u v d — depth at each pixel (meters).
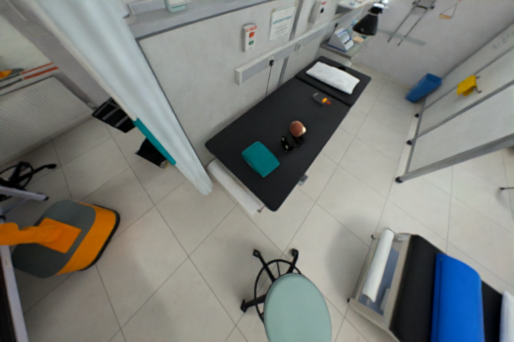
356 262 1.256
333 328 1.028
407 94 2.587
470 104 1.439
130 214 1.410
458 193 1.629
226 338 0.988
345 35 1.841
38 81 1.454
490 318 0.762
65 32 0.241
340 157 1.857
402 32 2.395
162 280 1.150
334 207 1.515
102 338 0.959
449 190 1.647
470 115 1.353
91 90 1.721
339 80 1.447
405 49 2.487
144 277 1.154
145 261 1.213
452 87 1.920
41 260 0.964
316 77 1.542
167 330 0.997
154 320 1.022
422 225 1.433
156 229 1.350
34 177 1.565
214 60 0.848
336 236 1.367
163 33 0.579
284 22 1.099
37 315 1.000
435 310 0.766
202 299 1.097
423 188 1.654
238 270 1.207
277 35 1.133
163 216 1.415
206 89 0.938
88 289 1.095
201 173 0.977
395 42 2.523
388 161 1.845
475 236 1.383
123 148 1.820
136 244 1.277
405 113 2.369
